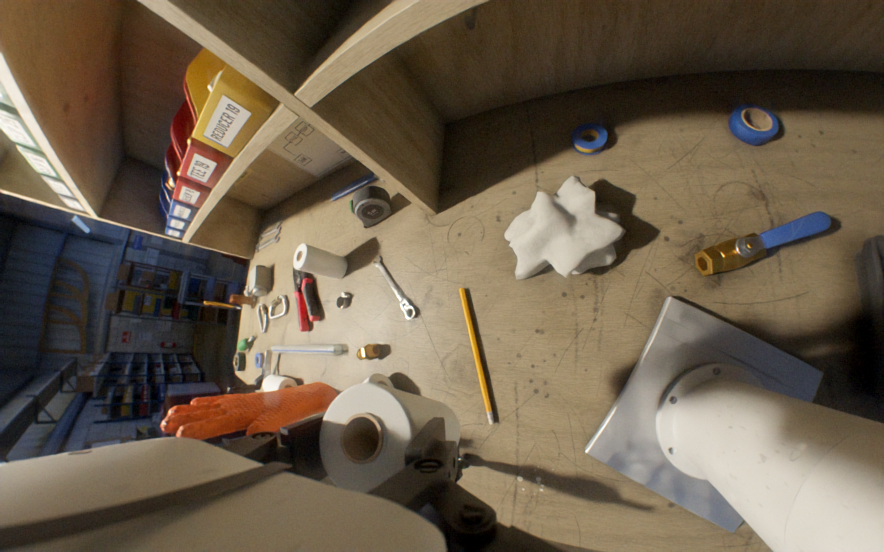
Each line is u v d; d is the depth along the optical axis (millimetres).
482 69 294
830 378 103
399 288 380
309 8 141
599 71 264
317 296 488
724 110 194
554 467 224
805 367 116
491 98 348
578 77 282
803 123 137
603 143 260
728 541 113
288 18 127
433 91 340
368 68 222
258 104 156
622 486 186
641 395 194
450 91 339
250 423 251
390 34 109
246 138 193
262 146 202
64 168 145
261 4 105
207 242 611
